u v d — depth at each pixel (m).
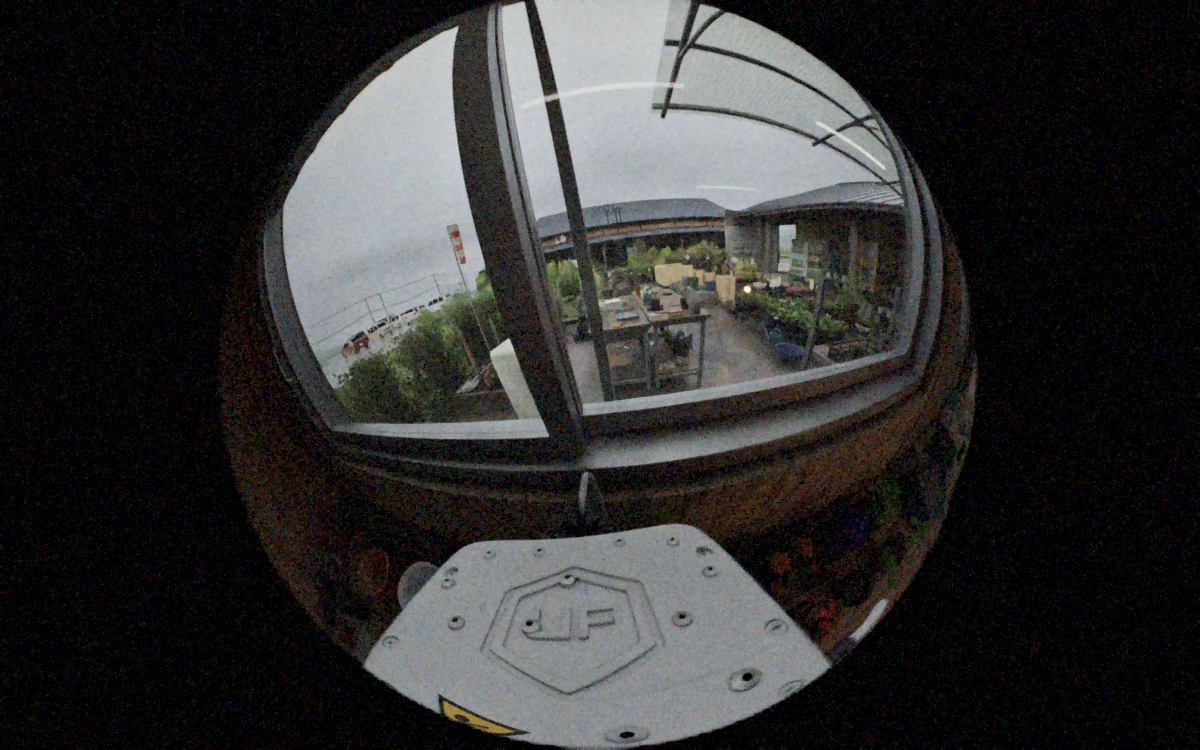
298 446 0.326
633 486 0.231
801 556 0.186
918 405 0.148
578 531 0.106
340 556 0.276
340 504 0.444
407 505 0.342
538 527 0.284
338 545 0.260
